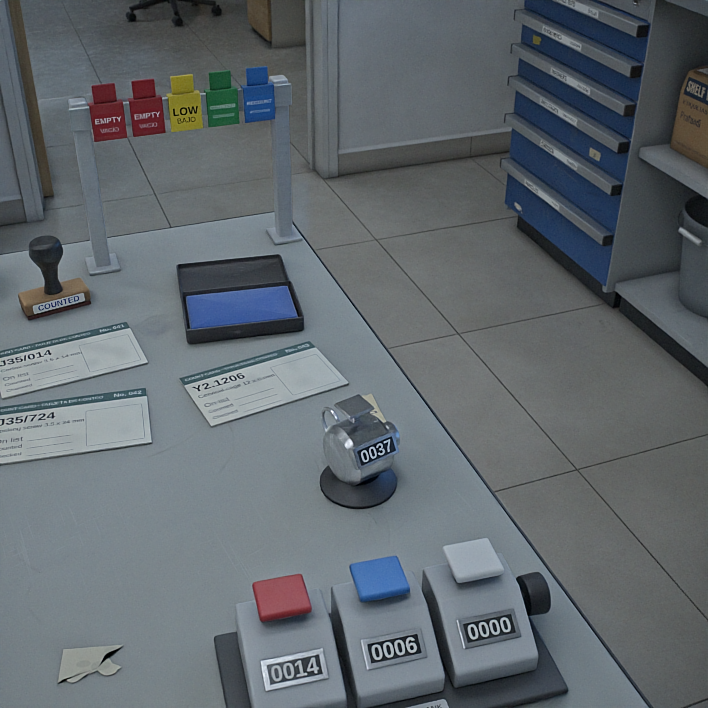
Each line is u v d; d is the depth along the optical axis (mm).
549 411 2304
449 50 3404
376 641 535
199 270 975
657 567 1874
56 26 5290
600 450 2180
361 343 866
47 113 4076
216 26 5282
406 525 669
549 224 2857
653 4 2214
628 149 2415
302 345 859
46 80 4464
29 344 858
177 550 647
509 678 550
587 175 2561
